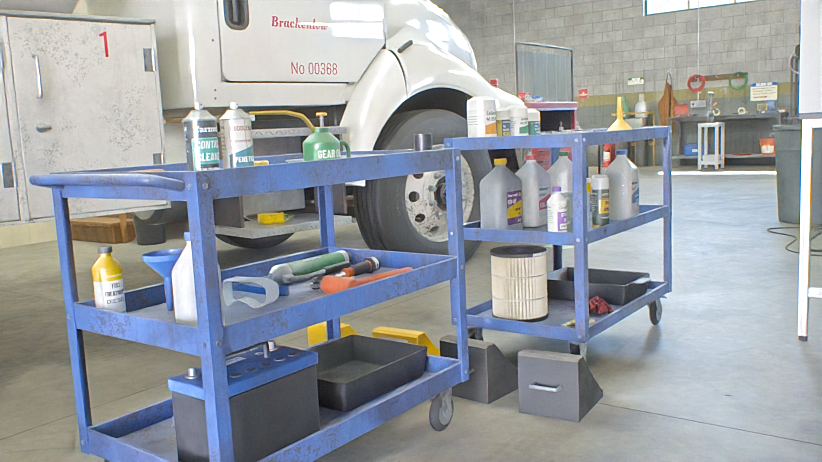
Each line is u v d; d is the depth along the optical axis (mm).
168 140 3650
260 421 1784
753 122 13269
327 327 2625
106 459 1863
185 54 3669
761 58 13052
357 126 4251
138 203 3347
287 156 2422
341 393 2064
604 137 2714
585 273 2620
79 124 3153
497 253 2931
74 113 3137
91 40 3164
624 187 3152
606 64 14723
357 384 2097
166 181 1482
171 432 2004
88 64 3162
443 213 4604
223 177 1551
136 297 2009
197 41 3665
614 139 2788
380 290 1974
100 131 3214
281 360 1862
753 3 13011
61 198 1817
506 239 2784
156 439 1962
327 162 1794
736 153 13508
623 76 14553
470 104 2848
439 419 2286
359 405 2127
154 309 2006
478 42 16373
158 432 2009
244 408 1743
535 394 2398
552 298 3311
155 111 3372
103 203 3243
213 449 1578
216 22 3715
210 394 1558
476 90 4795
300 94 4100
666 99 14036
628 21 14350
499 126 2960
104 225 7016
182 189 1514
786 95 12897
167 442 1939
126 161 3298
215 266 1537
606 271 3437
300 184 1727
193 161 1557
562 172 3290
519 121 3055
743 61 13233
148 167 2021
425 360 2359
